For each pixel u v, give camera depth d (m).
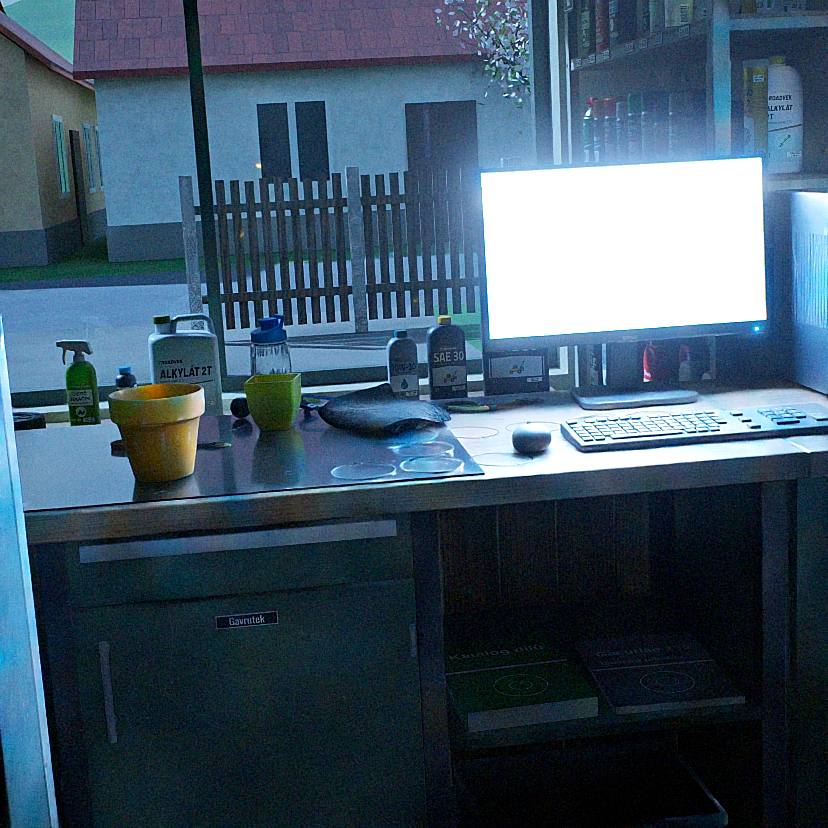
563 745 2.721
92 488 1.974
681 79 3.859
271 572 1.942
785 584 2.075
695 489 2.477
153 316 3.739
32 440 2.354
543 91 4.047
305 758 2.000
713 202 2.423
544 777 2.423
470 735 2.063
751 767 2.295
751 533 2.210
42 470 2.112
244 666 1.961
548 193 2.383
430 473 1.955
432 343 3.854
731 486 2.287
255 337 2.408
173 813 1.988
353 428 2.266
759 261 2.447
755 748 2.152
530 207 2.382
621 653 2.324
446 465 2.000
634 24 3.373
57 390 4.021
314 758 2.002
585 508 2.626
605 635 2.452
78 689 1.957
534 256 2.393
